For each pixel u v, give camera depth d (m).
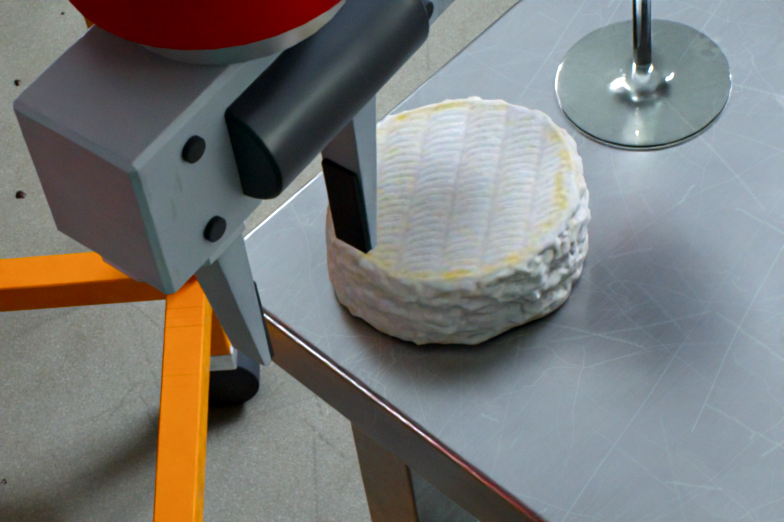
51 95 0.450
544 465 0.829
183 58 0.446
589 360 0.855
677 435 0.826
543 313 0.864
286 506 1.834
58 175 0.461
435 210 0.866
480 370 0.862
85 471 1.896
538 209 0.856
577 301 0.873
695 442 0.822
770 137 0.905
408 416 0.855
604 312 0.867
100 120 0.443
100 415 1.930
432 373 0.865
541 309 0.861
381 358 0.875
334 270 0.881
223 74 0.444
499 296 0.844
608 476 0.821
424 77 2.103
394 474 1.012
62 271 1.772
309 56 0.456
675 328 0.856
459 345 0.871
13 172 2.131
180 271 0.465
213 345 1.820
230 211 0.470
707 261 0.873
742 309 0.855
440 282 0.843
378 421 0.876
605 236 0.890
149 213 0.445
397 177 0.881
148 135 0.438
